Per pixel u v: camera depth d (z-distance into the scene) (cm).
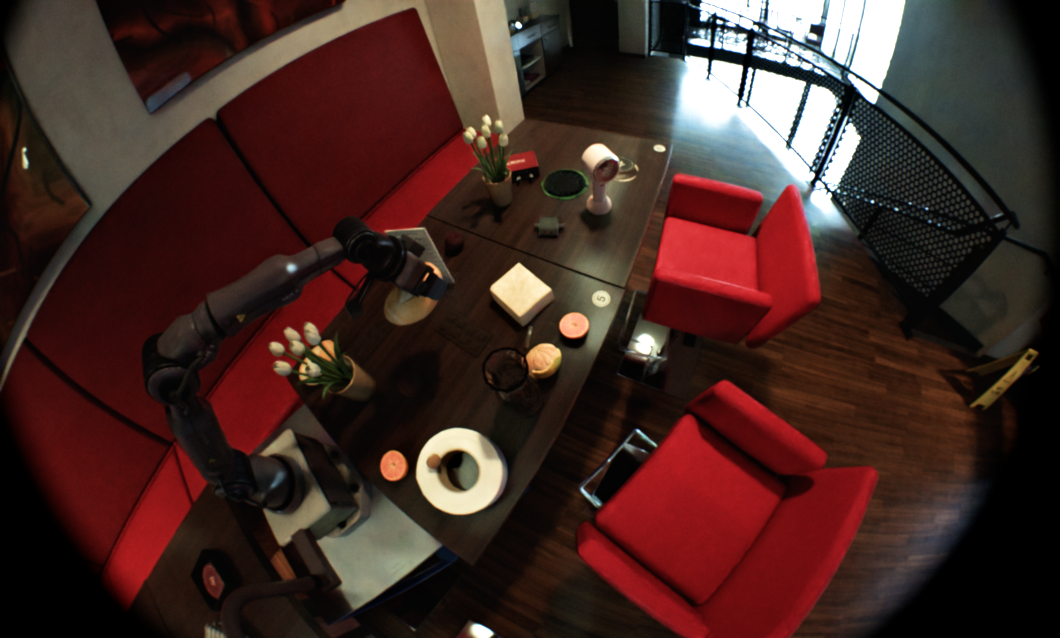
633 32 443.8
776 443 39.0
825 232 170.1
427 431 51.6
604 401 137.0
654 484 50.0
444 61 196.7
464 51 182.5
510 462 45.8
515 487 42.4
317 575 23.9
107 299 51.0
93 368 40.3
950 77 92.5
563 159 106.8
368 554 38.7
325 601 27.8
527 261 78.4
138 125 61.1
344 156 141.5
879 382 87.6
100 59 37.6
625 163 99.0
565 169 101.5
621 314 169.7
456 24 169.9
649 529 42.7
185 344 19.1
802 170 220.7
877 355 98.3
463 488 43.0
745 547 32.2
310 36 117.4
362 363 63.7
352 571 35.1
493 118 211.9
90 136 42.6
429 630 59.2
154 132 68.3
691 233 98.3
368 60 140.0
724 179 231.3
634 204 85.9
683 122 303.0
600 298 67.2
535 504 106.1
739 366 130.3
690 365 138.0
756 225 191.7
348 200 148.0
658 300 78.4
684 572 32.9
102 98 43.6
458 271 79.7
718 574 29.8
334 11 122.4
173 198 76.1
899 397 74.2
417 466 42.6
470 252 83.7
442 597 73.0
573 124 329.7
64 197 34.2
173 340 18.4
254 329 110.8
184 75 70.6
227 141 93.4
